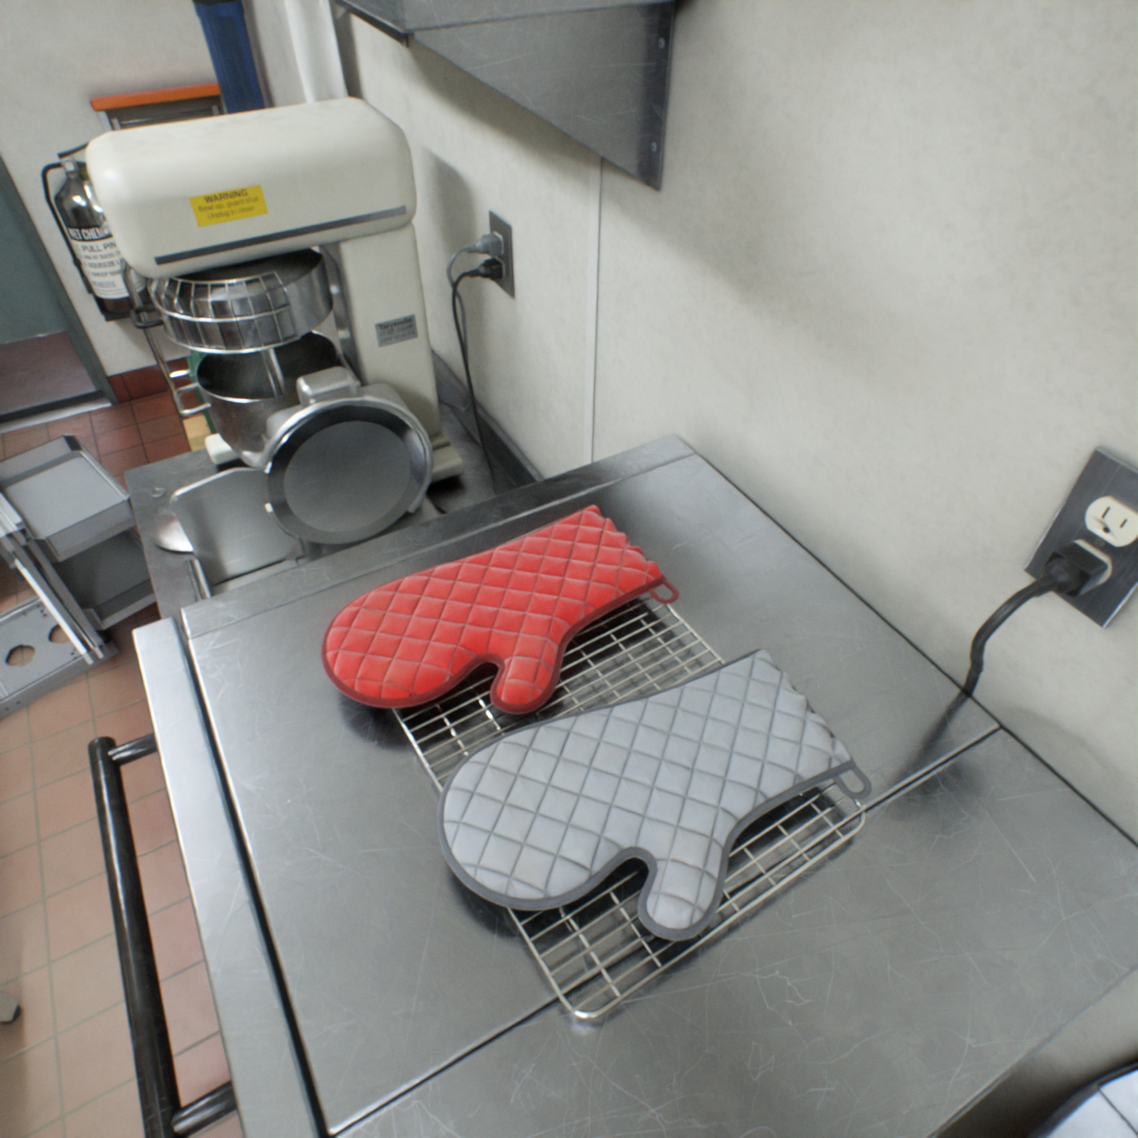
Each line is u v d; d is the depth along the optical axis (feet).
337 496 3.970
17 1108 4.780
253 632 2.305
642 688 2.159
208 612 2.361
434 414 5.005
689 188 2.580
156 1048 1.647
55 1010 5.158
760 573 2.469
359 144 3.727
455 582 2.237
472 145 3.922
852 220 2.051
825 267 2.189
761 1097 1.486
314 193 3.741
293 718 2.093
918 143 1.812
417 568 2.489
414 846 1.841
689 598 2.395
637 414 3.419
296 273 3.942
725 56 2.238
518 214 3.744
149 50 8.129
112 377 9.960
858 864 1.805
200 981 5.278
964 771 1.973
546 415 4.310
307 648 2.262
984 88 1.639
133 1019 1.686
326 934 1.700
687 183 2.580
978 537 2.055
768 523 2.634
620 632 2.301
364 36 4.712
